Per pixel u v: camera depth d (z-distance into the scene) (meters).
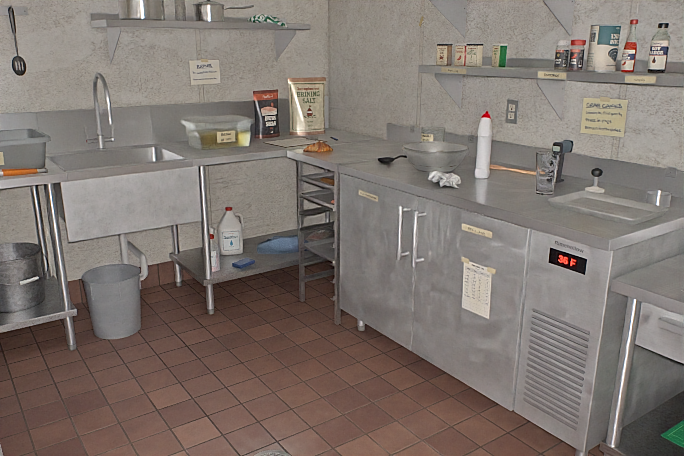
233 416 2.471
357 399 2.590
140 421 2.438
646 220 2.002
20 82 3.106
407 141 3.562
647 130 2.393
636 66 2.379
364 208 2.840
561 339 2.046
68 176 2.752
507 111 2.938
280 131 4.022
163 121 3.560
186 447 2.281
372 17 3.663
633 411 2.187
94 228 2.878
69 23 3.168
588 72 2.301
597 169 2.380
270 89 3.924
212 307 3.390
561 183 2.544
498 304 2.241
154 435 2.351
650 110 2.370
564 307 2.015
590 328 1.945
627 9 2.380
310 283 3.847
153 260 3.749
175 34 3.494
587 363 1.977
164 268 3.802
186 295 3.662
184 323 3.294
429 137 3.058
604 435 2.101
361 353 2.976
